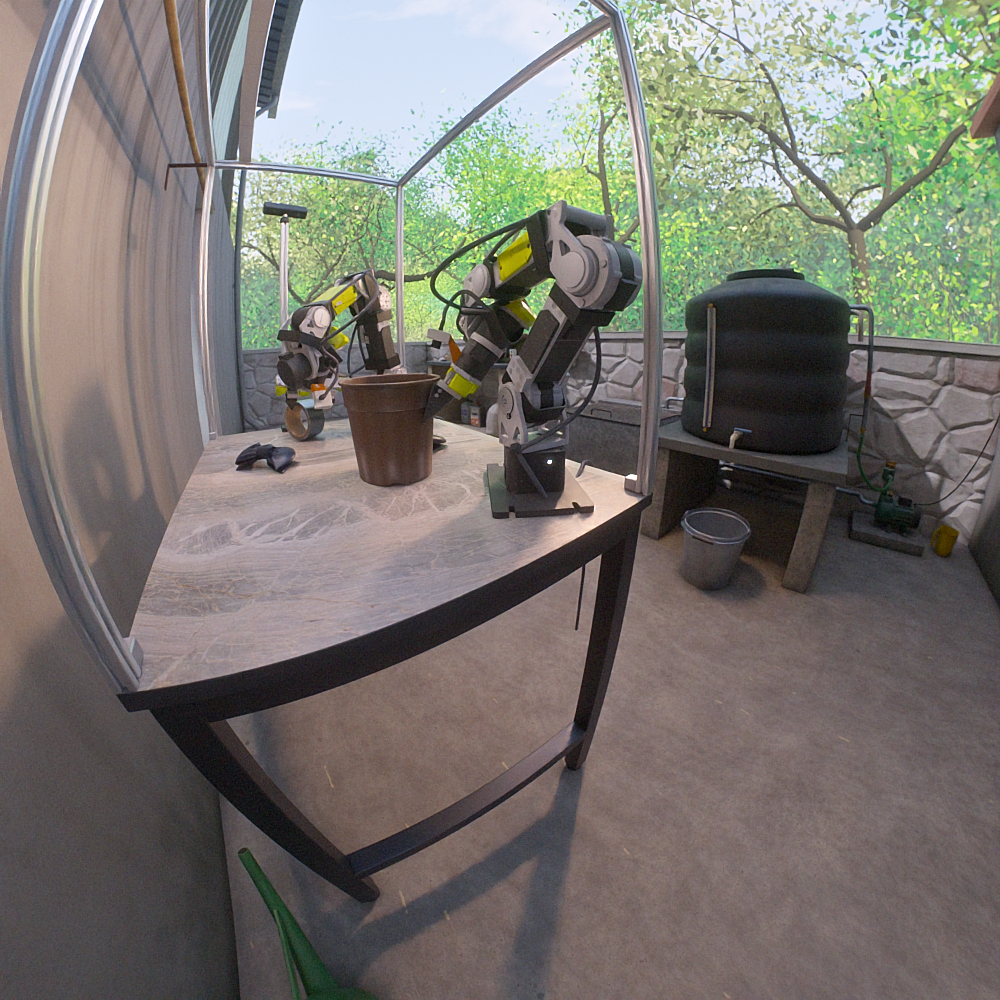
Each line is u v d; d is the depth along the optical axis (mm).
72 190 311
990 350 687
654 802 434
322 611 239
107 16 212
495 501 435
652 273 403
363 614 240
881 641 608
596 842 369
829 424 1057
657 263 401
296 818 198
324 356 649
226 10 1101
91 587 117
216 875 198
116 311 579
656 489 1585
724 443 1310
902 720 340
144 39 360
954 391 880
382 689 819
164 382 976
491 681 865
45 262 278
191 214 1295
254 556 303
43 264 273
